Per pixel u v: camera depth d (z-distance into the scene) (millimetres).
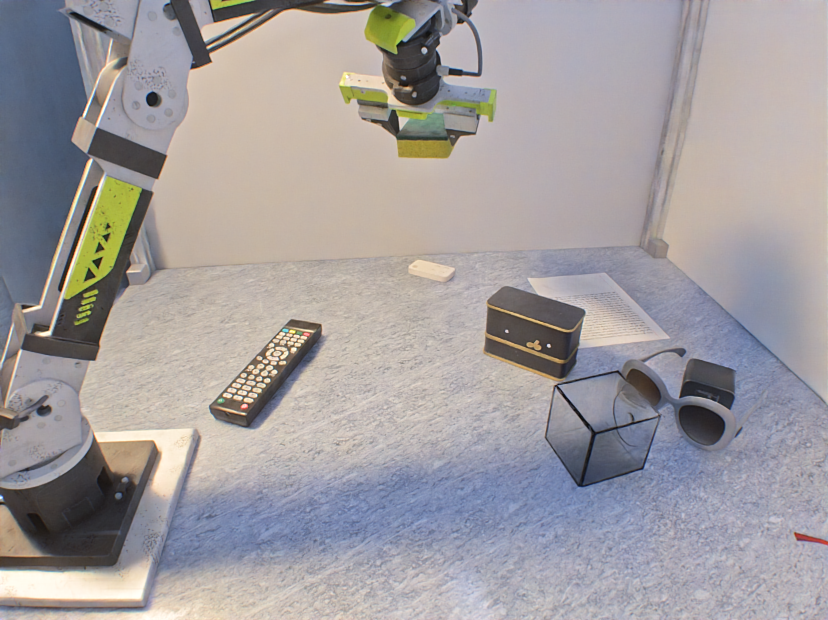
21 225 1024
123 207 384
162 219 899
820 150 595
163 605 406
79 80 1273
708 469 529
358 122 853
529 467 540
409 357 709
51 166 1144
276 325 779
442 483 524
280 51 785
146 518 467
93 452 450
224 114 823
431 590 424
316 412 616
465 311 811
